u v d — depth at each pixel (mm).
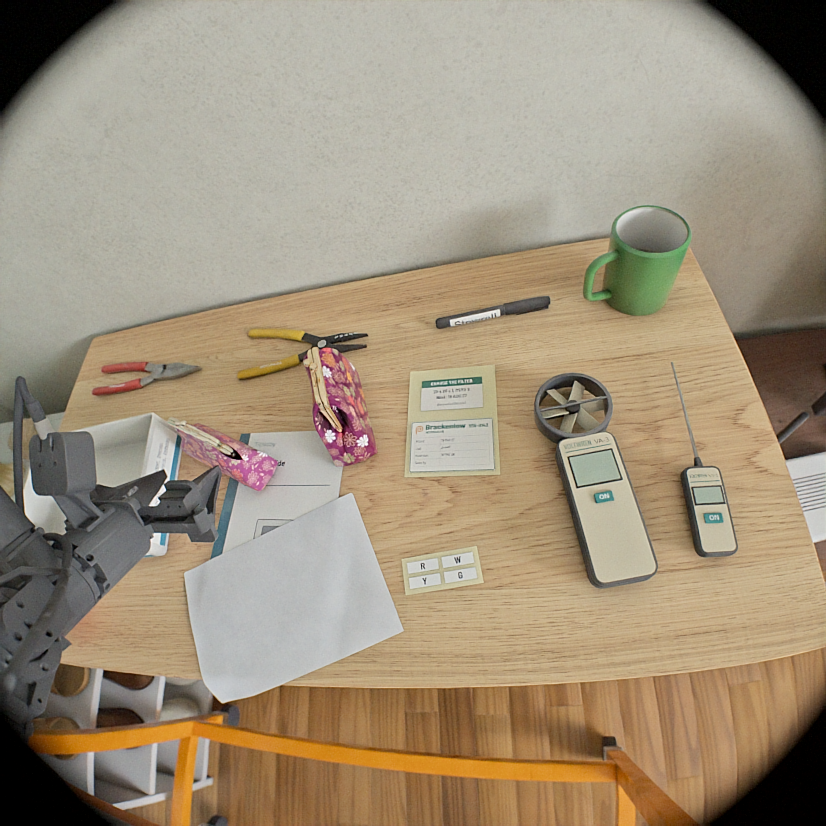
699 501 370
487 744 934
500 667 363
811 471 584
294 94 411
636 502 374
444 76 401
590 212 543
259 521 475
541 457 441
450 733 961
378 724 1001
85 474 306
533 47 375
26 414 975
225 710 1029
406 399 509
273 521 472
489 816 861
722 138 443
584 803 833
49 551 282
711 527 359
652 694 905
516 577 394
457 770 761
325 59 383
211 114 423
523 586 389
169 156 460
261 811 950
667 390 443
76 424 619
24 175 453
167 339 656
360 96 417
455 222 557
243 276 629
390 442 487
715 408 423
